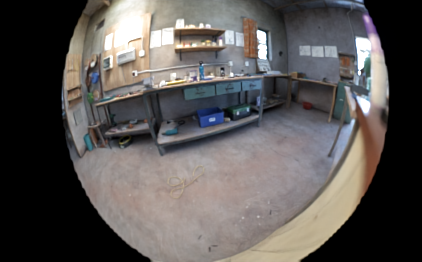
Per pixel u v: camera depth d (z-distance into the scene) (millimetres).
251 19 1955
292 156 1016
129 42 1080
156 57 1443
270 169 922
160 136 1234
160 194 602
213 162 1107
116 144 1047
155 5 1137
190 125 1571
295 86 2893
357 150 51
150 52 1368
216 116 1561
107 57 826
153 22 1239
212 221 454
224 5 1732
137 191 515
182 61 1675
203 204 603
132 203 351
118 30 865
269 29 2392
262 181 799
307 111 2184
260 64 2335
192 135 1308
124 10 798
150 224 258
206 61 1870
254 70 2411
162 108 1669
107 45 799
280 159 1025
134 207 325
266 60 2460
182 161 1091
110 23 691
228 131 1758
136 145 1208
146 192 558
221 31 1627
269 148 1251
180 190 709
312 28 1814
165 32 1401
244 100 2450
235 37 2017
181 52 1629
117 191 345
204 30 1508
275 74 1993
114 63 999
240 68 2225
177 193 669
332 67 1580
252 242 248
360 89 205
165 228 291
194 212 516
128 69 1191
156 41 1368
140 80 1350
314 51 2003
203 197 672
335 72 1519
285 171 841
